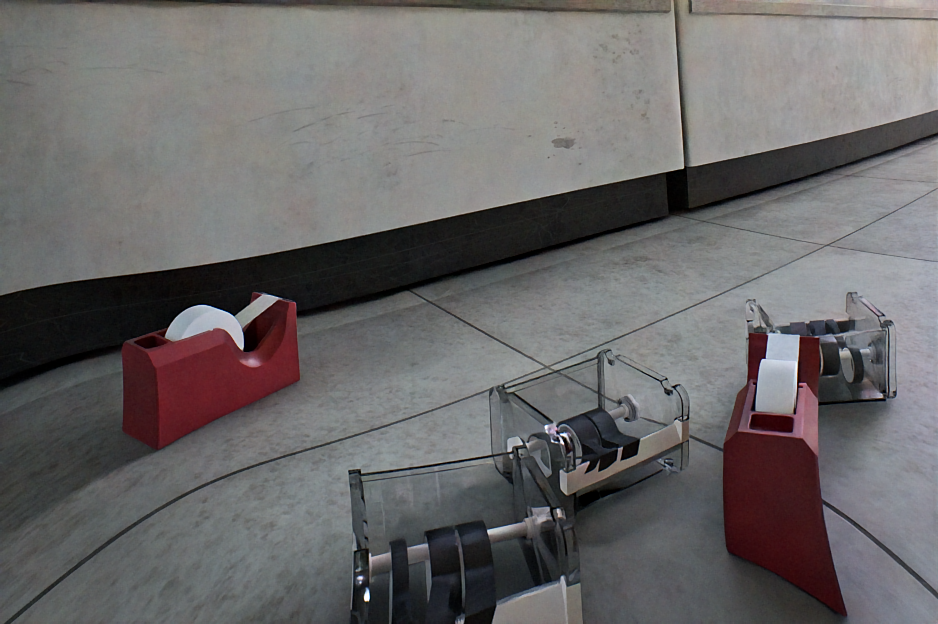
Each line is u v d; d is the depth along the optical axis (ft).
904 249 3.127
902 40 6.217
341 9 2.741
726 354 2.173
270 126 2.521
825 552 1.166
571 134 3.474
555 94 3.432
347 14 2.755
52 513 1.490
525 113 3.295
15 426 1.812
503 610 0.963
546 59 3.416
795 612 1.153
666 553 1.236
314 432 1.736
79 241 2.069
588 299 2.768
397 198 2.820
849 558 1.250
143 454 1.605
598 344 2.321
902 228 3.508
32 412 1.856
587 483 1.307
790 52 4.899
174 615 1.214
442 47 3.027
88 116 2.138
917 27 6.494
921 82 6.451
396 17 2.895
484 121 3.135
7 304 2.000
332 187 2.648
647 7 3.914
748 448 1.234
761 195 4.624
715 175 4.358
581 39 3.587
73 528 1.436
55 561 1.383
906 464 1.486
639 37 3.883
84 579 1.327
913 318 2.277
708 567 1.206
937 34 6.858
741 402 1.386
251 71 2.496
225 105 2.427
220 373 1.805
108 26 2.208
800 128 4.888
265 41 2.539
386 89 2.833
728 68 4.399
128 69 2.236
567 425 1.504
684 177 4.194
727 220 3.979
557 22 3.489
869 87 5.670
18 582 1.376
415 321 2.587
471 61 3.121
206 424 1.743
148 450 1.619
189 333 1.792
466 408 1.893
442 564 1.050
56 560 1.384
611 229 3.863
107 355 2.165
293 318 2.072
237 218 2.413
